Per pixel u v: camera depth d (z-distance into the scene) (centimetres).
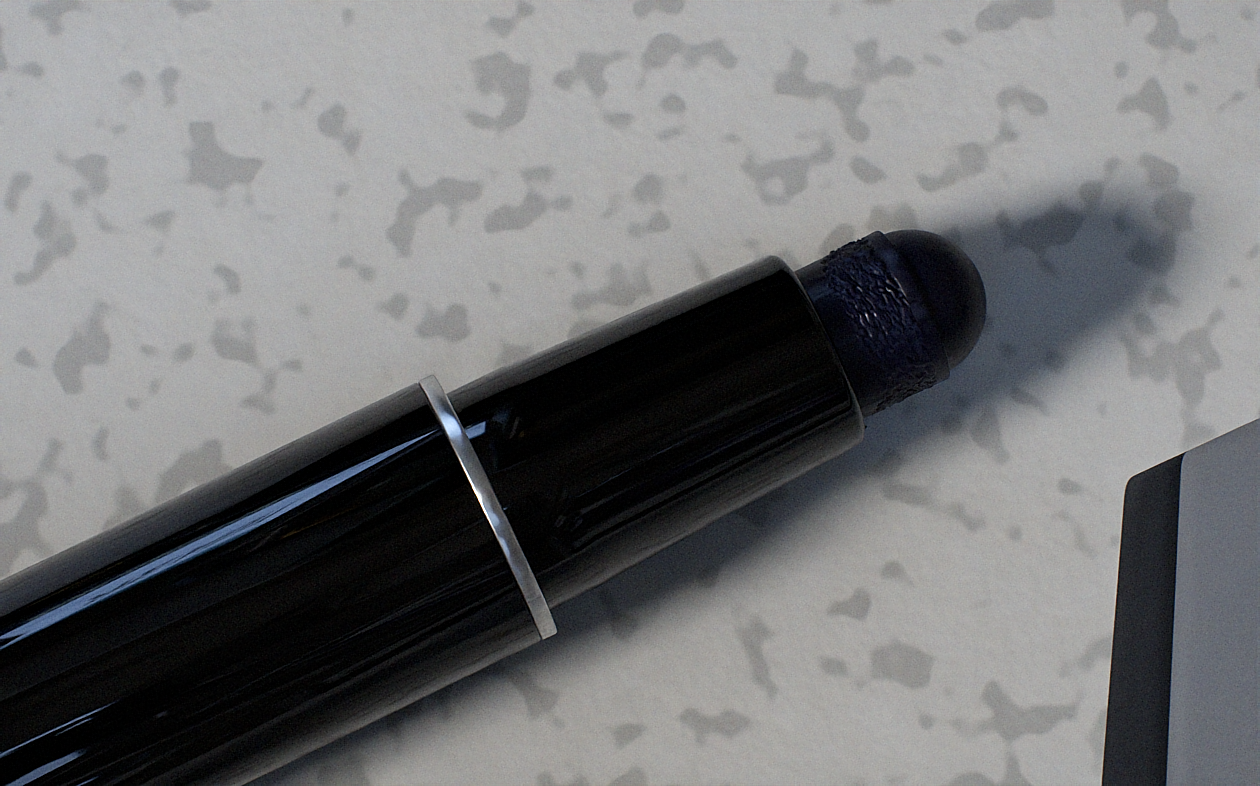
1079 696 15.9
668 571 16.0
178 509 15.0
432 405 15.0
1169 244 16.2
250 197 16.3
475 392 15.1
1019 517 16.0
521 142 16.3
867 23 16.4
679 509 15.1
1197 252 16.2
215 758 14.8
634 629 15.9
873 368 15.2
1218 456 8.7
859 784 15.8
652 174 16.3
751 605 15.9
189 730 14.7
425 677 15.0
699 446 15.0
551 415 14.9
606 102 16.4
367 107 16.4
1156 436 16.1
